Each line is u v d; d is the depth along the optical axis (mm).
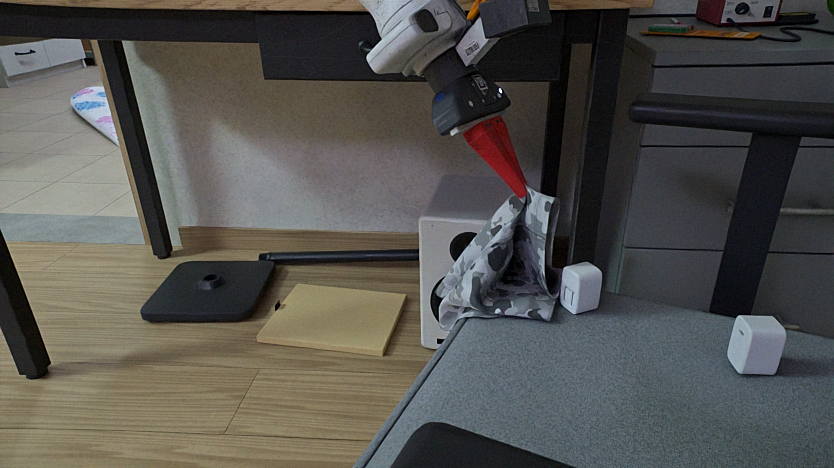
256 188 1707
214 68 1562
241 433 1111
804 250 1080
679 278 1126
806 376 530
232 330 1409
